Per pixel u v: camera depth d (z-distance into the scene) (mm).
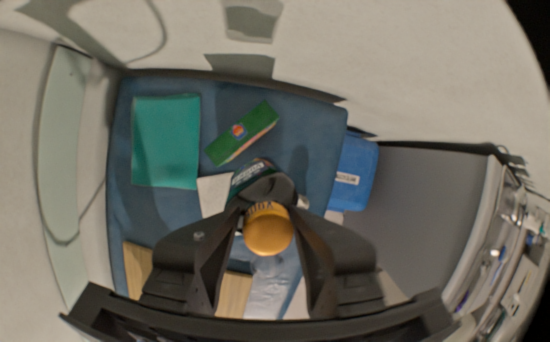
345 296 55
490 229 159
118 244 533
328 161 422
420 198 458
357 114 504
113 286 619
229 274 484
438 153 391
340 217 1138
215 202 464
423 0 58
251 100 417
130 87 439
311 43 222
